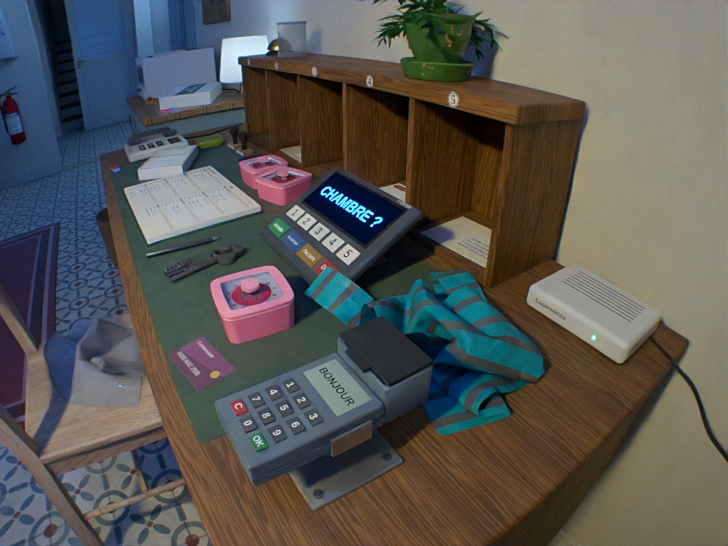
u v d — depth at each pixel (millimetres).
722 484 538
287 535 333
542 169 598
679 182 512
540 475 378
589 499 806
